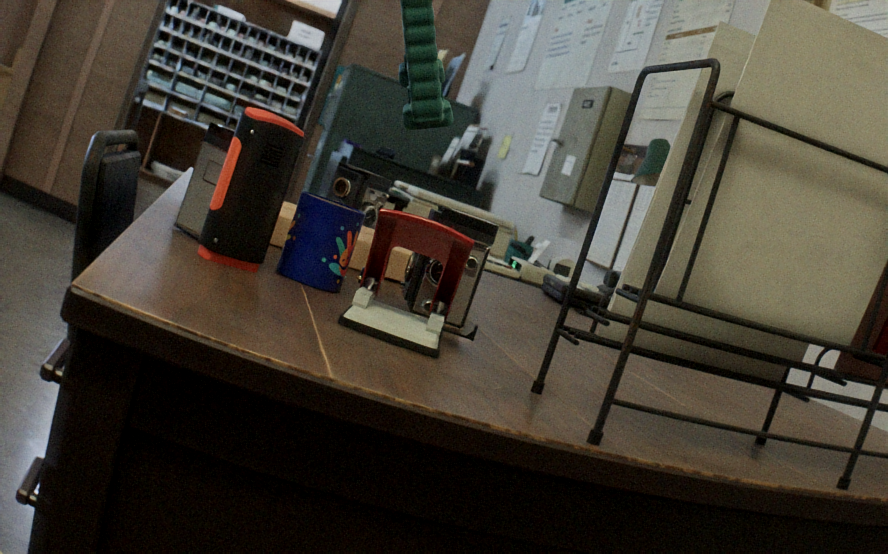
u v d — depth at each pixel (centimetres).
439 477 74.5
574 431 81.1
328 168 446.1
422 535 74.2
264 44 947.2
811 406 149.4
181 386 69.9
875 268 89.7
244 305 86.5
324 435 72.4
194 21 893.1
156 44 881.1
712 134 91.1
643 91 304.2
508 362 108.2
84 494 65.6
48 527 64.1
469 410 76.7
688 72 276.5
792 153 86.9
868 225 89.2
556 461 74.9
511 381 96.6
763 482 79.8
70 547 64.4
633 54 323.9
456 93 573.5
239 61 938.9
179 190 160.9
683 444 89.0
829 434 121.0
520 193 385.6
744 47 91.6
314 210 114.7
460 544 74.9
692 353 96.7
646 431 90.7
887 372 86.2
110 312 67.0
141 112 907.0
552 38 424.6
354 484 72.6
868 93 88.1
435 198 341.6
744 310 87.0
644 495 76.8
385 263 106.1
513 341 127.1
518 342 127.7
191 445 69.4
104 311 66.9
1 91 518.6
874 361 88.4
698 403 120.1
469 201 417.1
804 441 83.4
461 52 576.8
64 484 65.2
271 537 70.8
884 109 88.6
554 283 217.6
